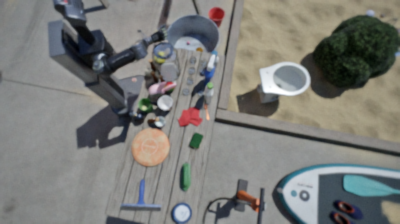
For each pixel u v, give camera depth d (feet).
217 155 6.708
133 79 6.578
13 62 7.700
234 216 6.177
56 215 6.175
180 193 3.938
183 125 4.278
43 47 7.892
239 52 7.830
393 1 8.555
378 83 7.461
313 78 7.518
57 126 6.981
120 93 6.032
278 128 6.670
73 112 7.128
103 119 7.056
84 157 6.680
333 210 5.766
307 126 6.689
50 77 7.520
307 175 6.056
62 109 7.159
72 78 7.508
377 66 6.182
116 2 8.526
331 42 6.579
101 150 6.748
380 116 7.097
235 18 7.932
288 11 8.399
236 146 6.793
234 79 7.501
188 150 4.178
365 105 7.214
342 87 6.968
